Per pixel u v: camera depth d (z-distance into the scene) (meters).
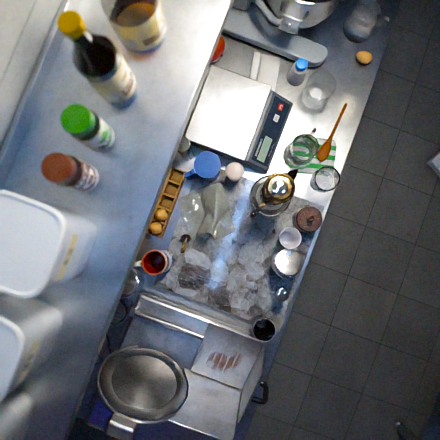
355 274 2.179
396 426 2.136
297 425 2.147
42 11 0.637
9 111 0.654
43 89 0.706
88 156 0.701
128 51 0.708
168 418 1.022
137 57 0.708
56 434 0.681
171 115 0.703
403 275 2.178
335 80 1.333
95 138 0.619
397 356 2.159
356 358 2.160
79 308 0.690
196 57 0.707
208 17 0.710
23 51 0.630
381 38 1.338
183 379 1.155
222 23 0.714
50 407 0.683
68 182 0.593
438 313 2.168
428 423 1.948
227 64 1.337
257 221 1.311
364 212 2.193
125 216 0.696
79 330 0.688
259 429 2.147
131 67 0.707
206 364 1.170
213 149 1.228
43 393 0.684
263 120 1.250
